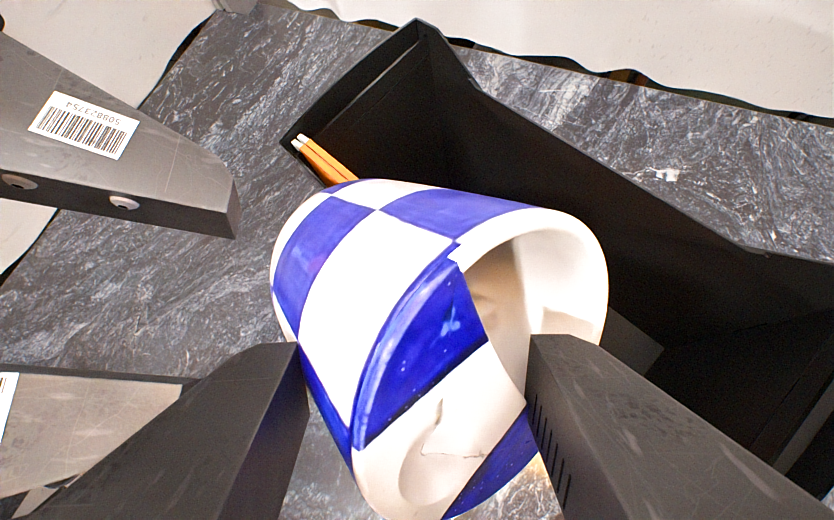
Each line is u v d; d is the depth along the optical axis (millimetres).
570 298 117
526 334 133
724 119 510
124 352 540
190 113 681
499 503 405
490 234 73
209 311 540
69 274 603
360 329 73
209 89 694
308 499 437
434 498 92
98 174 90
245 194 599
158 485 63
